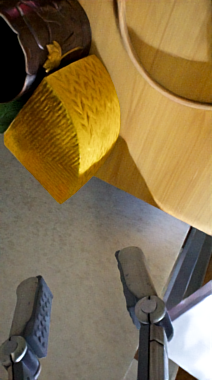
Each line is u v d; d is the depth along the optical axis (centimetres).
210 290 57.8
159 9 32.8
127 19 34.5
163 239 47.3
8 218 43.6
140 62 35.9
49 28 30.7
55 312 35.8
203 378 69.5
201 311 59.6
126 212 49.5
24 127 34.0
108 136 37.6
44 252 41.0
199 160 39.0
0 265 38.4
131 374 91.4
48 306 16.5
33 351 14.8
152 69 36.0
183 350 67.6
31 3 30.3
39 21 30.1
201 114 36.2
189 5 31.5
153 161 41.8
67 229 44.5
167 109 37.6
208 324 60.5
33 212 45.3
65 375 31.5
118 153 43.4
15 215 44.2
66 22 33.1
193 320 61.7
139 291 14.0
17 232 42.3
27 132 34.2
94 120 34.3
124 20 34.2
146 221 49.1
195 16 31.8
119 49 36.4
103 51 37.3
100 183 52.9
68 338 34.1
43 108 32.0
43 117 32.5
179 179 41.5
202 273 123.3
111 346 34.5
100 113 35.1
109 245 44.2
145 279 14.6
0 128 41.3
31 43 28.8
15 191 47.4
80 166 33.9
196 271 123.4
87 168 35.5
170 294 77.7
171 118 37.9
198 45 32.9
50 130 33.0
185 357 68.5
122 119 40.6
